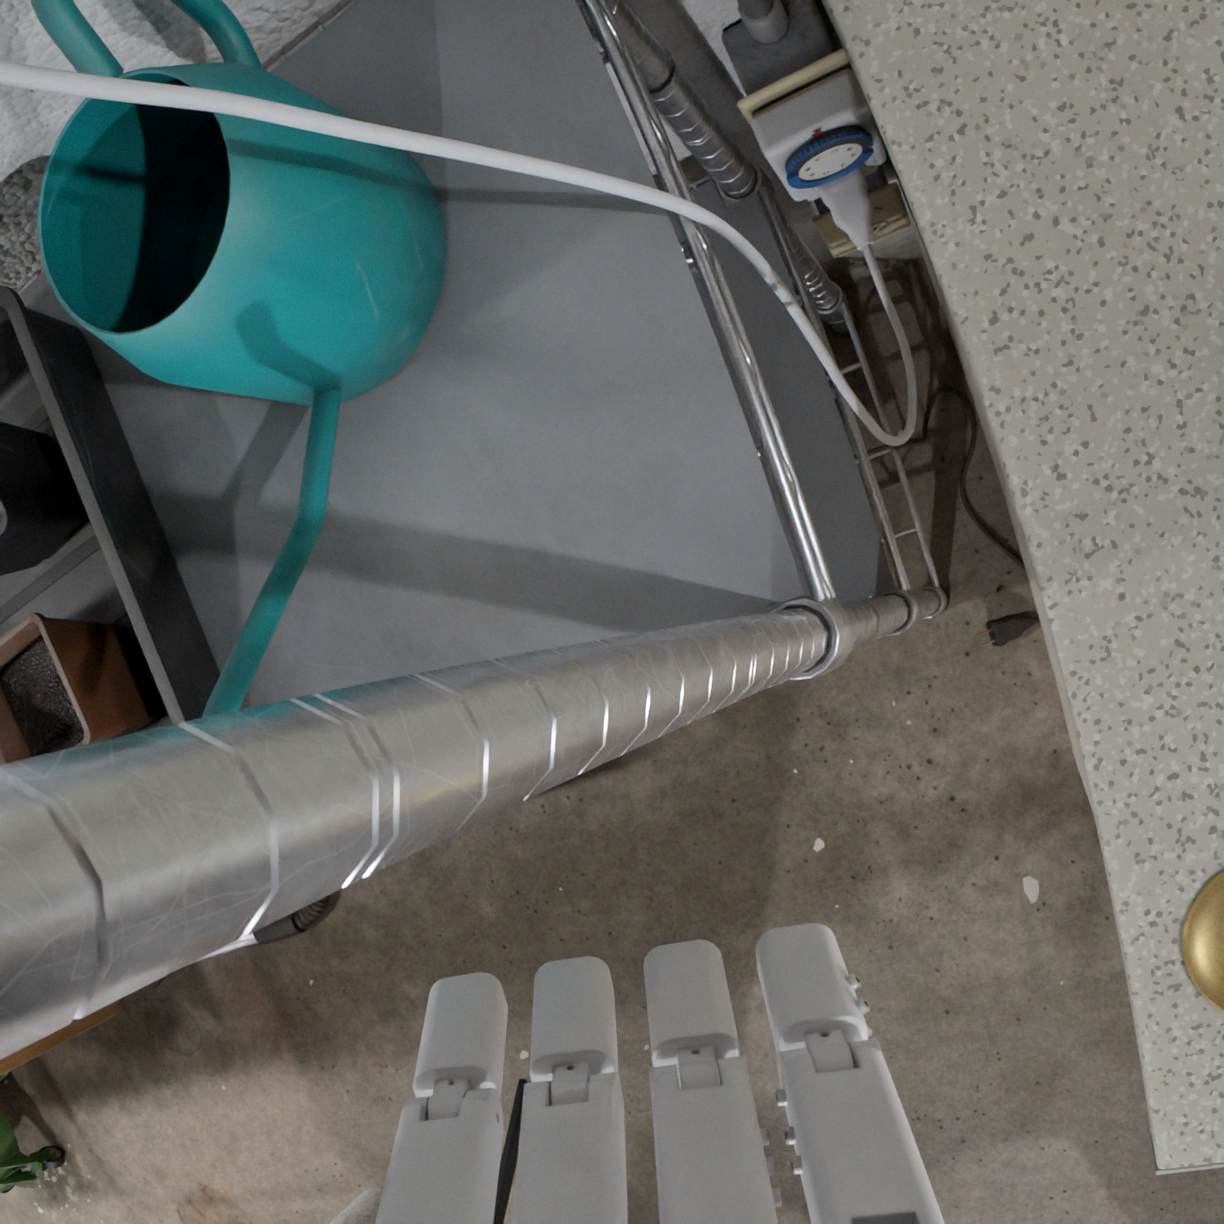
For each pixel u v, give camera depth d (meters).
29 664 0.537
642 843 1.398
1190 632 0.327
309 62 0.392
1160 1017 0.381
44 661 0.532
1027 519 0.341
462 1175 0.151
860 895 1.276
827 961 0.169
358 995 1.744
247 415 0.478
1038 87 0.279
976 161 0.299
